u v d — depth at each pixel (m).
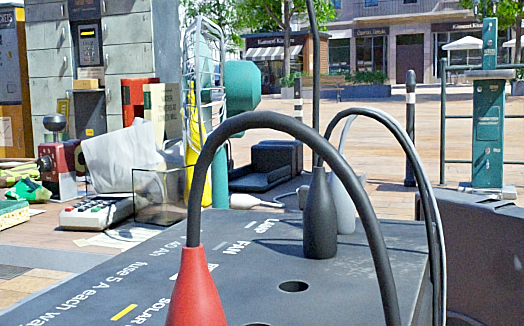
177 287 0.203
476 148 4.868
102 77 6.051
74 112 6.186
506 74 4.586
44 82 6.293
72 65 6.146
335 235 0.370
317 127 0.927
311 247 0.367
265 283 0.329
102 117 6.054
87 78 6.127
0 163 1.628
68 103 1.570
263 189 1.120
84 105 6.128
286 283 0.331
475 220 2.222
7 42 6.648
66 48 6.123
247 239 0.419
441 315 0.456
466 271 2.278
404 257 0.366
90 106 6.100
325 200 0.364
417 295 0.303
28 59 6.343
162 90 1.201
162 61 5.895
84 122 6.155
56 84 6.231
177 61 6.191
